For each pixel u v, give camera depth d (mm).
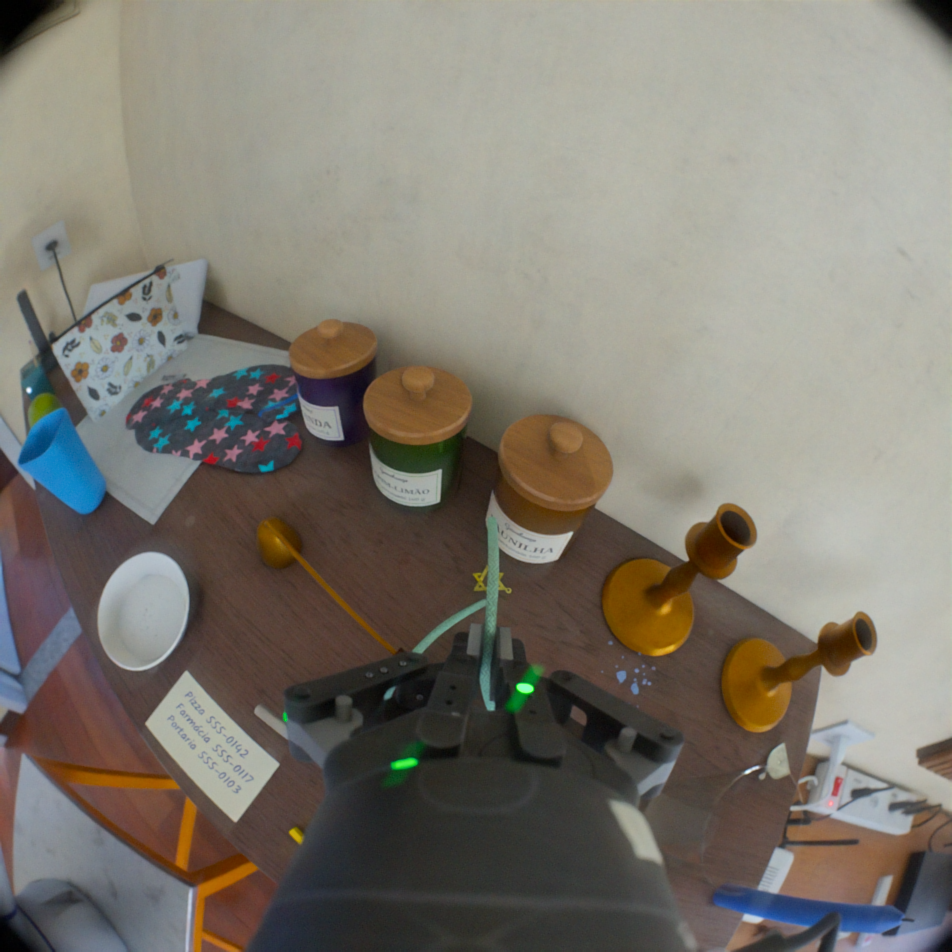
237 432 349
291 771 193
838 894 207
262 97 216
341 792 55
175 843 512
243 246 387
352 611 241
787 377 187
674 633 276
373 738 90
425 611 279
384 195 254
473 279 272
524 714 103
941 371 110
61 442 209
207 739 190
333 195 275
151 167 369
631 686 258
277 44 164
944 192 54
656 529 331
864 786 319
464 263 266
